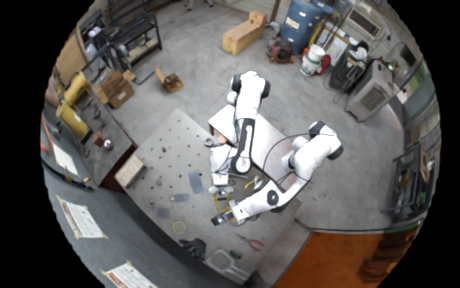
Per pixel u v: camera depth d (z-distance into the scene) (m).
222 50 2.965
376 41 2.208
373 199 2.176
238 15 3.631
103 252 0.446
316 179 2.211
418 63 1.540
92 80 2.154
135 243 0.819
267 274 1.646
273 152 1.478
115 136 1.188
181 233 0.987
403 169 2.305
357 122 2.734
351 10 2.036
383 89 1.849
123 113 2.230
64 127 0.977
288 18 2.540
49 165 0.407
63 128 0.937
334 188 2.187
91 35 1.329
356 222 2.004
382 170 2.415
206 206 1.097
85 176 0.905
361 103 2.368
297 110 2.618
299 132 2.465
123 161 1.225
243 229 1.065
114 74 2.048
